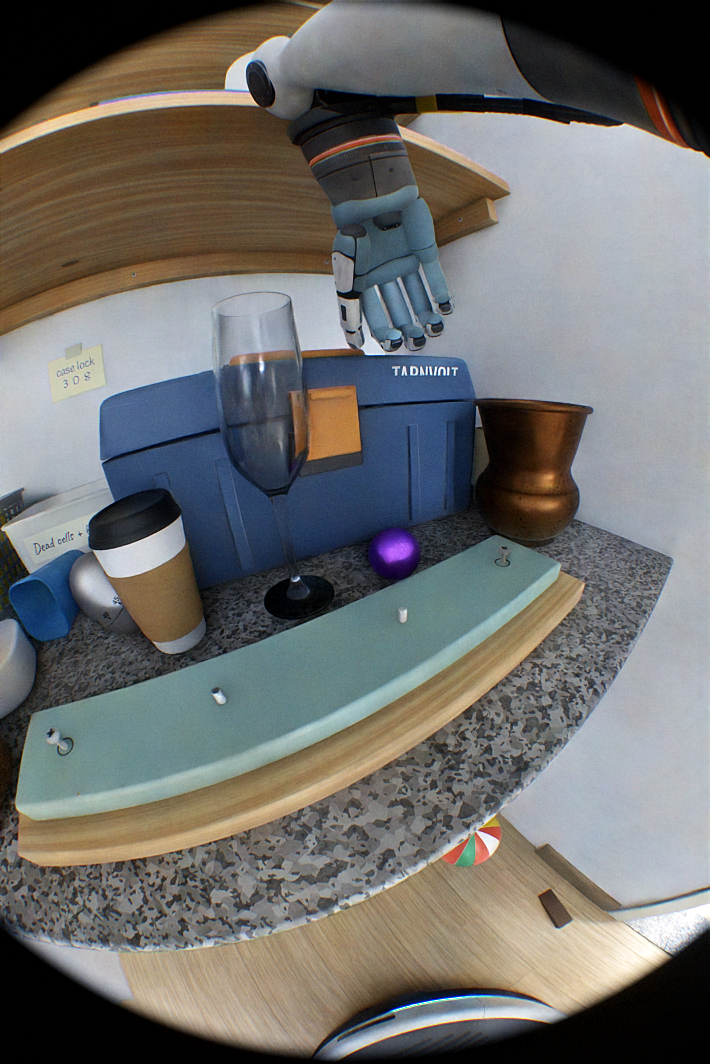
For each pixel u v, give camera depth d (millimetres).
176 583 170
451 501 345
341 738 115
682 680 203
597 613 179
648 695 246
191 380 199
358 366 252
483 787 97
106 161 77
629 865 196
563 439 218
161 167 119
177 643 181
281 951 250
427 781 105
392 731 116
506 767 103
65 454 345
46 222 103
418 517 331
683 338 144
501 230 252
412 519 328
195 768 86
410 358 272
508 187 201
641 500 241
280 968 199
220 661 141
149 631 169
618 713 288
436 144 149
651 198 87
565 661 151
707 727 159
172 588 167
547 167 148
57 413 317
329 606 231
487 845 424
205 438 214
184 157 118
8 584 222
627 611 172
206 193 186
